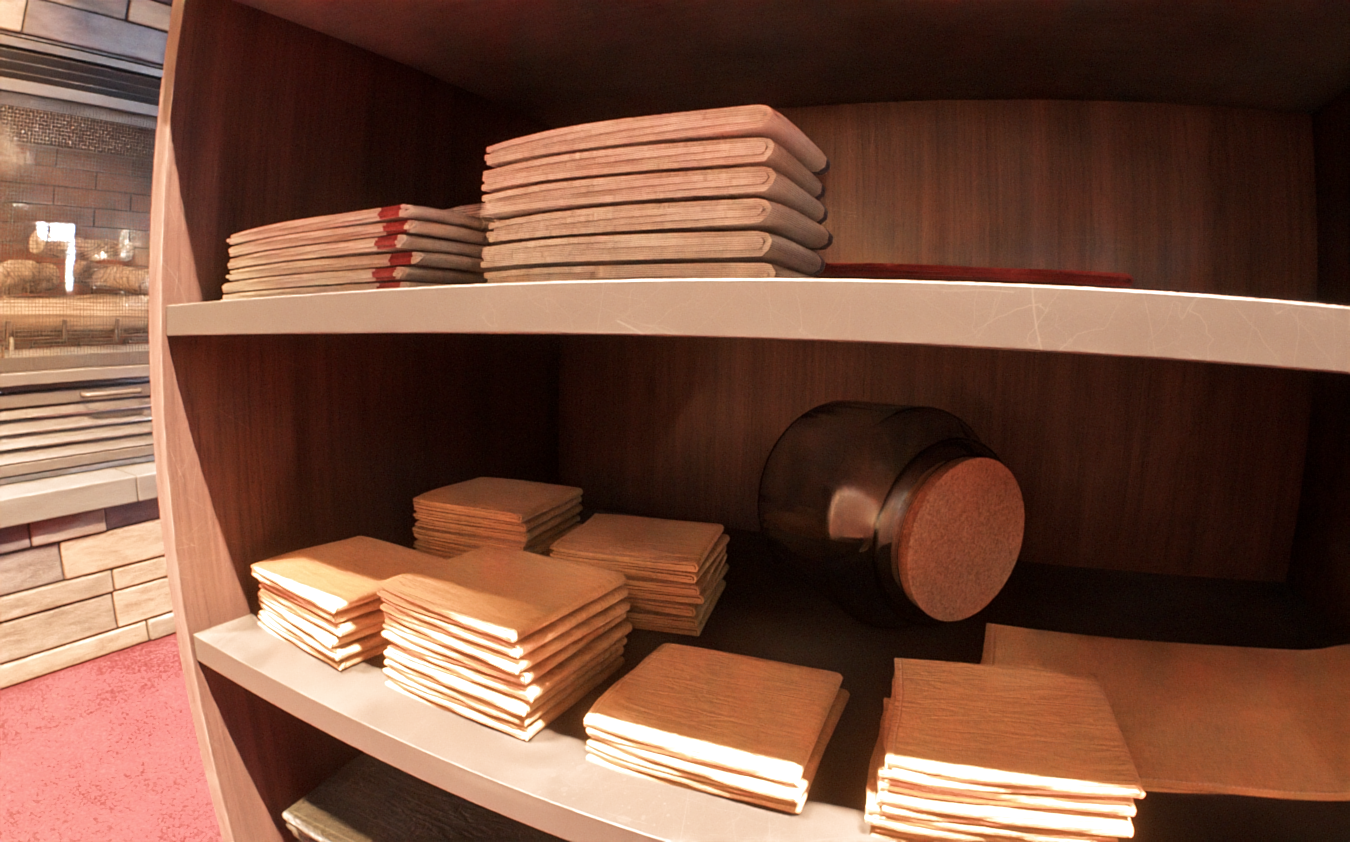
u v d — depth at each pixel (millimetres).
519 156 351
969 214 697
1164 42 462
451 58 620
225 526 496
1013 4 455
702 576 547
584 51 615
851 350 767
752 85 701
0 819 590
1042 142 654
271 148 505
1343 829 229
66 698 897
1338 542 475
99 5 996
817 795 330
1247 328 184
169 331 437
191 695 475
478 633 385
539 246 357
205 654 460
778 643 520
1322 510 513
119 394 1129
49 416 1032
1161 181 605
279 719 541
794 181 338
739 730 351
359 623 449
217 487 488
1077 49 513
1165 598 569
